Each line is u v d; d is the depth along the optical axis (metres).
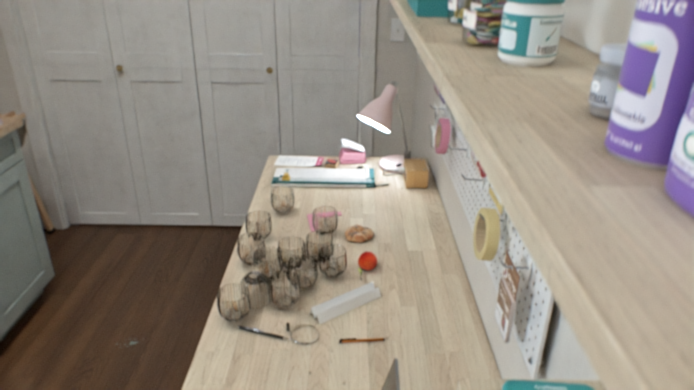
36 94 2.981
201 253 3.086
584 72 0.654
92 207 3.312
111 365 2.285
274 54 2.898
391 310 1.423
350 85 2.968
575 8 0.845
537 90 0.576
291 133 3.089
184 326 2.516
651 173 0.378
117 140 3.115
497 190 0.396
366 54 2.842
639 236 0.298
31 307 2.628
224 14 2.819
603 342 0.229
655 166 0.383
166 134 3.106
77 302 2.667
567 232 0.301
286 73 2.942
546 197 0.341
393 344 1.305
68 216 3.331
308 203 1.978
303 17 2.823
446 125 1.641
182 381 2.209
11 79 2.929
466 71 0.651
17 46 2.836
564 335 0.870
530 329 0.963
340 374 1.215
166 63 2.923
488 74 0.639
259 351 1.278
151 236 3.250
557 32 0.667
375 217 1.887
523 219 0.336
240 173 3.207
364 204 1.976
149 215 3.324
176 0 2.784
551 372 0.922
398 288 1.512
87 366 2.278
